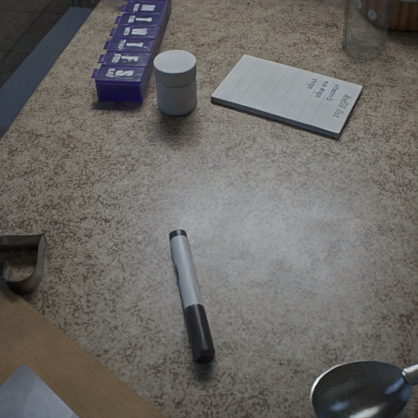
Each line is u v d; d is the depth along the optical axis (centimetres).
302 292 53.6
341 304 52.7
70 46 81.4
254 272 55.2
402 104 71.8
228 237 58.1
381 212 60.0
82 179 63.7
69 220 59.8
